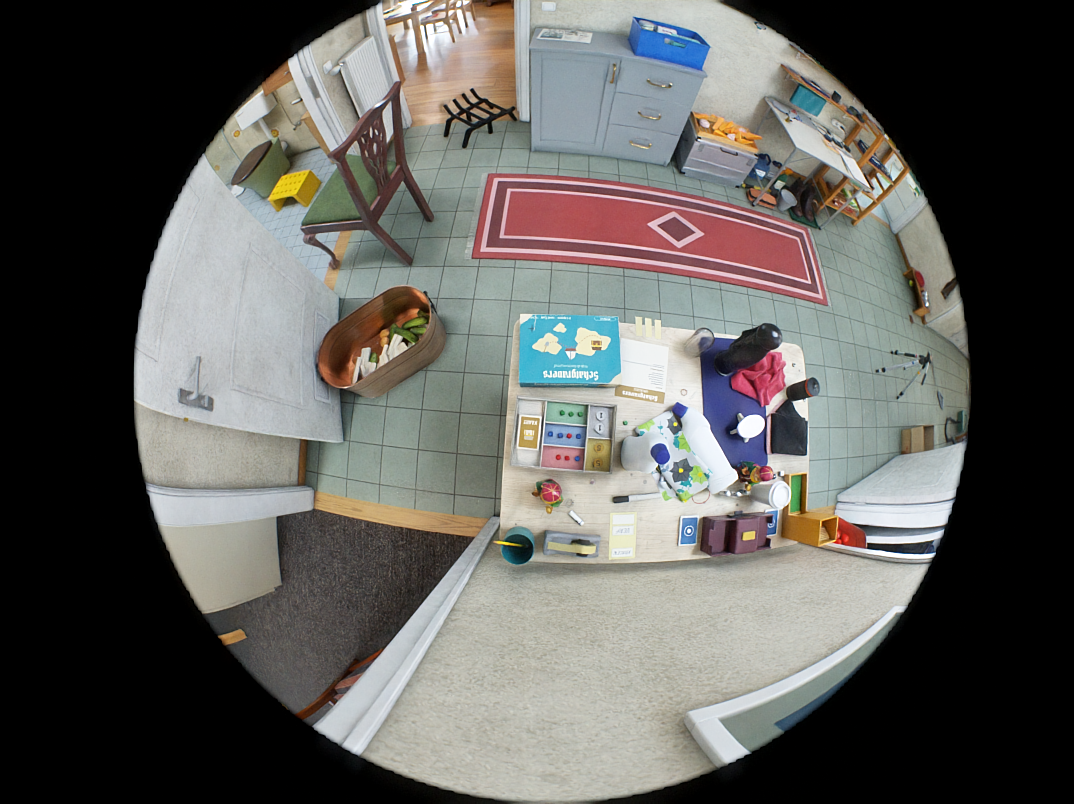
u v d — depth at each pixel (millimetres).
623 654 433
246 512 1002
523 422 902
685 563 924
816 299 1917
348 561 1500
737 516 871
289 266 1256
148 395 399
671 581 775
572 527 901
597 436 917
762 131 1830
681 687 321
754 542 812
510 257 1859
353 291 1796
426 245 1867
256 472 1180
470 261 1852
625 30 1254
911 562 409
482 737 223
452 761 167
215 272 745
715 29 1041
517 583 758
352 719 180
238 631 1207
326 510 1548
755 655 361
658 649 440
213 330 754
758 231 1995
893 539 1100
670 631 502
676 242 1929
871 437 1744
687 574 820
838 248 2047
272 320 1124
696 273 1891
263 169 1660
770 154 2035
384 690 258
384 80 1510
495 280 1833
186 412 593
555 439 911
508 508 905
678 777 122
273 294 1133
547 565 922
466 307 1796
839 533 1507
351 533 1534
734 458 949
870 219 2202
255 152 1554
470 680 342
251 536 1254
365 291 1798
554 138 1904
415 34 2095
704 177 2040
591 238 1904
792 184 2004
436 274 1830
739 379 975
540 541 890
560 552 855
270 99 1213
